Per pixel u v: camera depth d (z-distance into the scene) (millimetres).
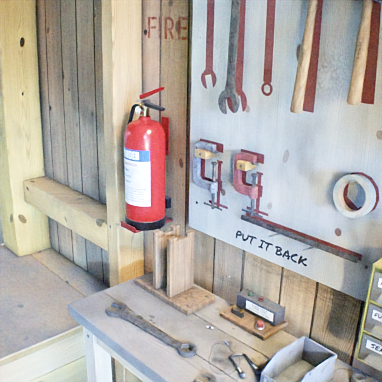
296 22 1263
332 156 1278
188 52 1641
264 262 1595
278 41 1319
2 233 2905
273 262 1510
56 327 2020
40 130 2519
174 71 1708
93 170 2239
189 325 1416
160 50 1739
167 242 1472
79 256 2523
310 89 1280
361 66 1091
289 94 1333
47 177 2571
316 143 1305
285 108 1353
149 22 1742
